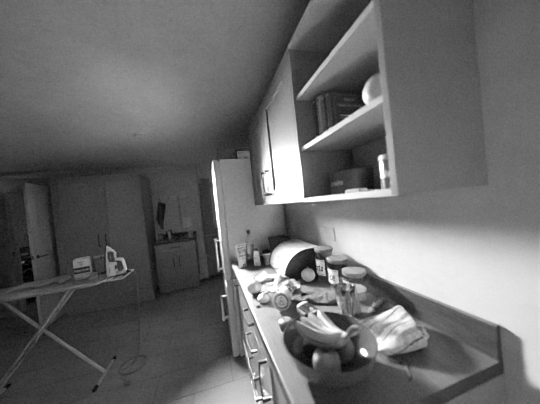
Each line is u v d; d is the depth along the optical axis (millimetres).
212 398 1522
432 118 507
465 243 628
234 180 1872
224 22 1013
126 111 1765
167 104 1721
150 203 3790
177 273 3630
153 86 1460
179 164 3944
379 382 541
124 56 1161
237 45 1166
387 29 472
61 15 896
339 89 876
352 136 781
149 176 3906
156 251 3543
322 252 1191
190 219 4095
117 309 3176
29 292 1622
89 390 1710
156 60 1216
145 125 2079
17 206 4402
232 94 1672
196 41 1109
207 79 1444
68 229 3070
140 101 1634
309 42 901
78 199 3109
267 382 880
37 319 3120
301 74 943
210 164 4233
